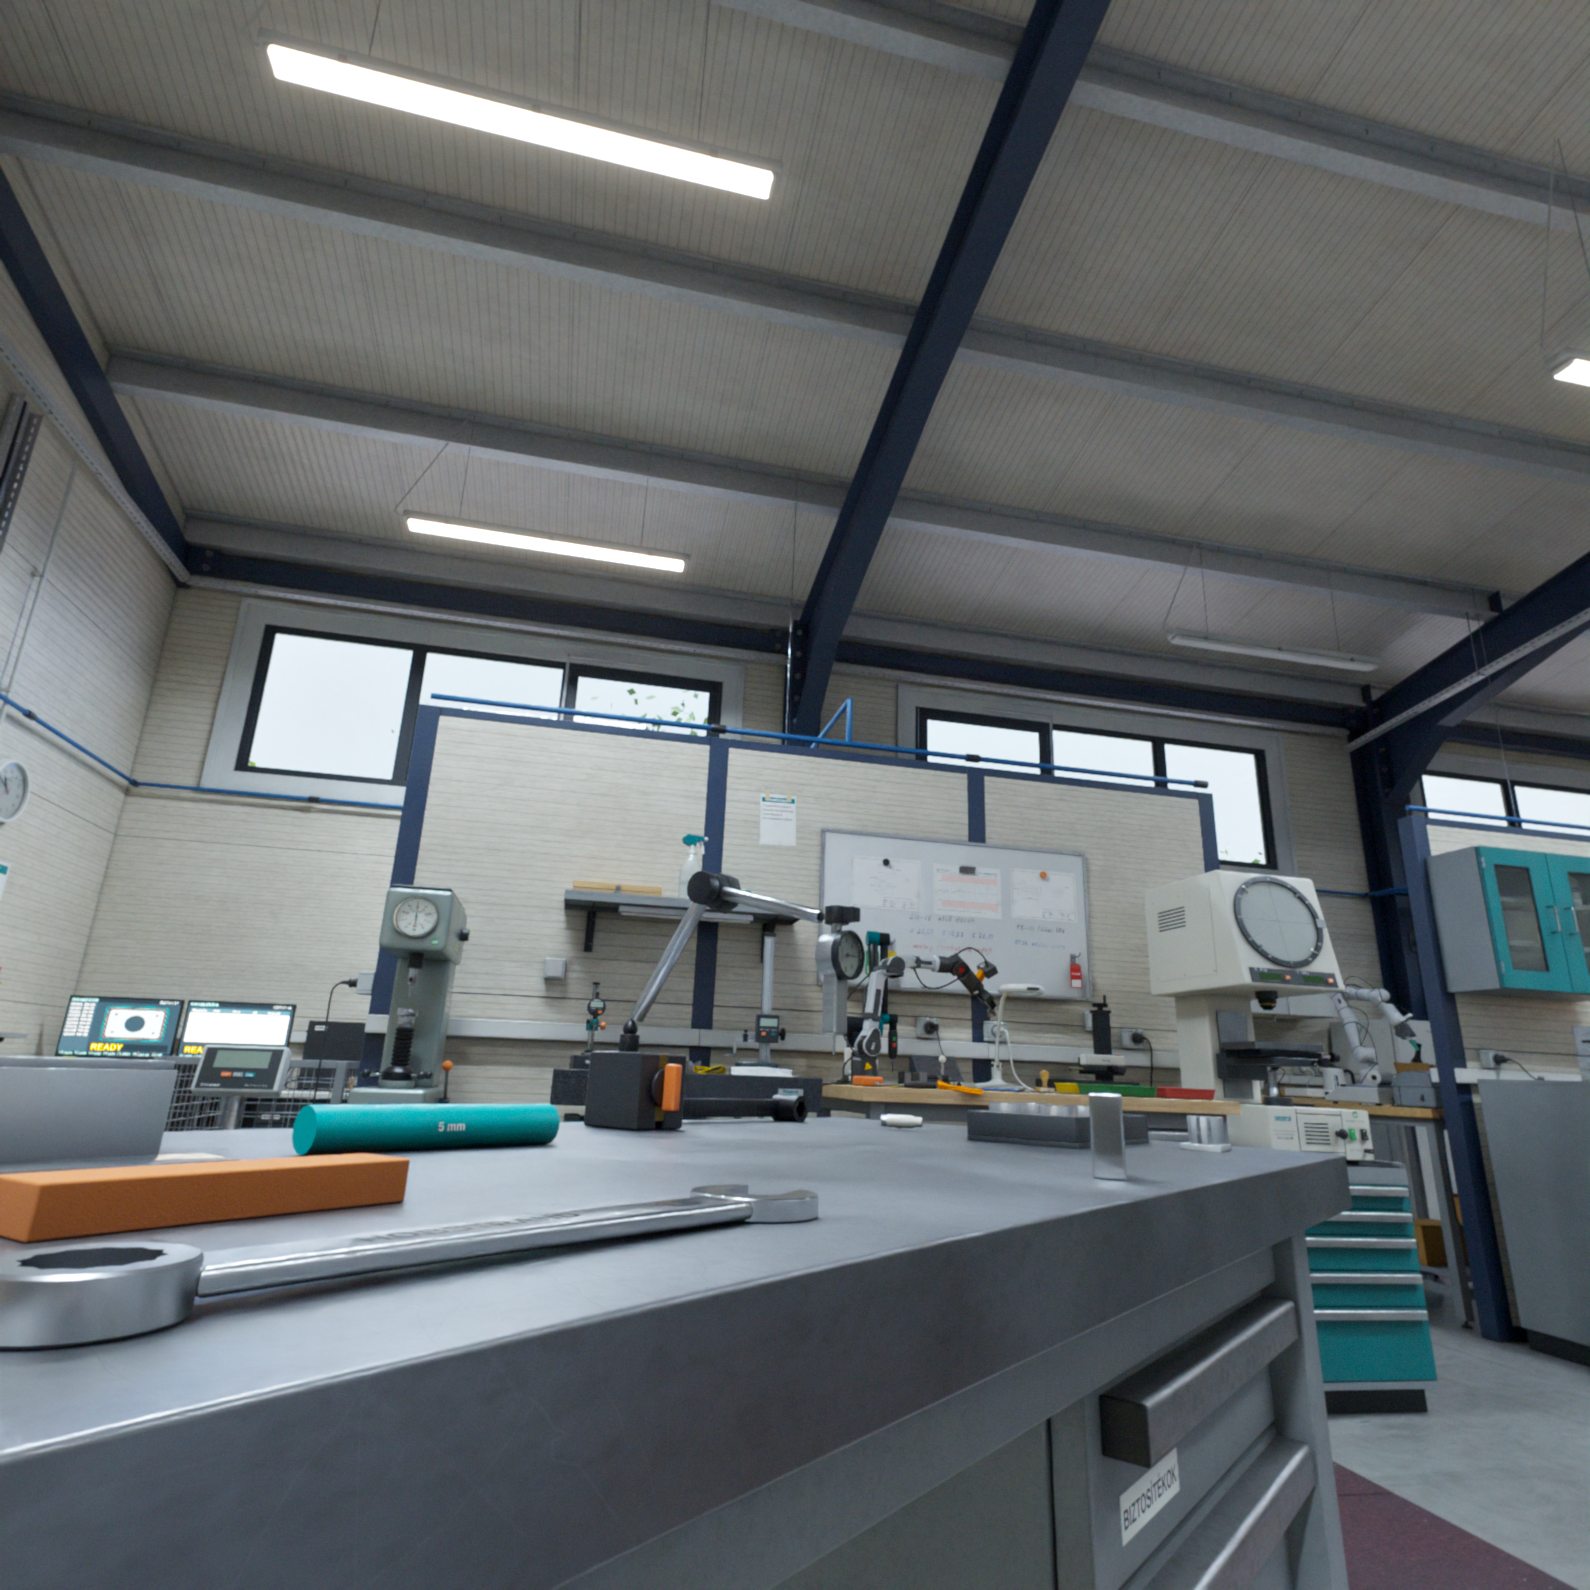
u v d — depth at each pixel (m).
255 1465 0.126
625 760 3.680
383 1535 0.137
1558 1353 3.672
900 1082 3.037
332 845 5.886
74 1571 0.110
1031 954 3.835
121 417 5.119
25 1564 0.107
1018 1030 3.747
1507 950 4.059
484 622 6.358
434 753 3.520
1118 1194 0.400
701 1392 0.188
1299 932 3.372
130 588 5.522
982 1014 3.730
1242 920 3.329
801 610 6.976
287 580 6.122
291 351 5.066
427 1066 2.937
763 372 5.189
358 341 5.013
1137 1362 0.480
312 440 5.593
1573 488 6.028
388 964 3.286
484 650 6.443
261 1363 0.139
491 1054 3.283
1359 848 7.663
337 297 4.793
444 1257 0.201
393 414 5.367
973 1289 0.277
